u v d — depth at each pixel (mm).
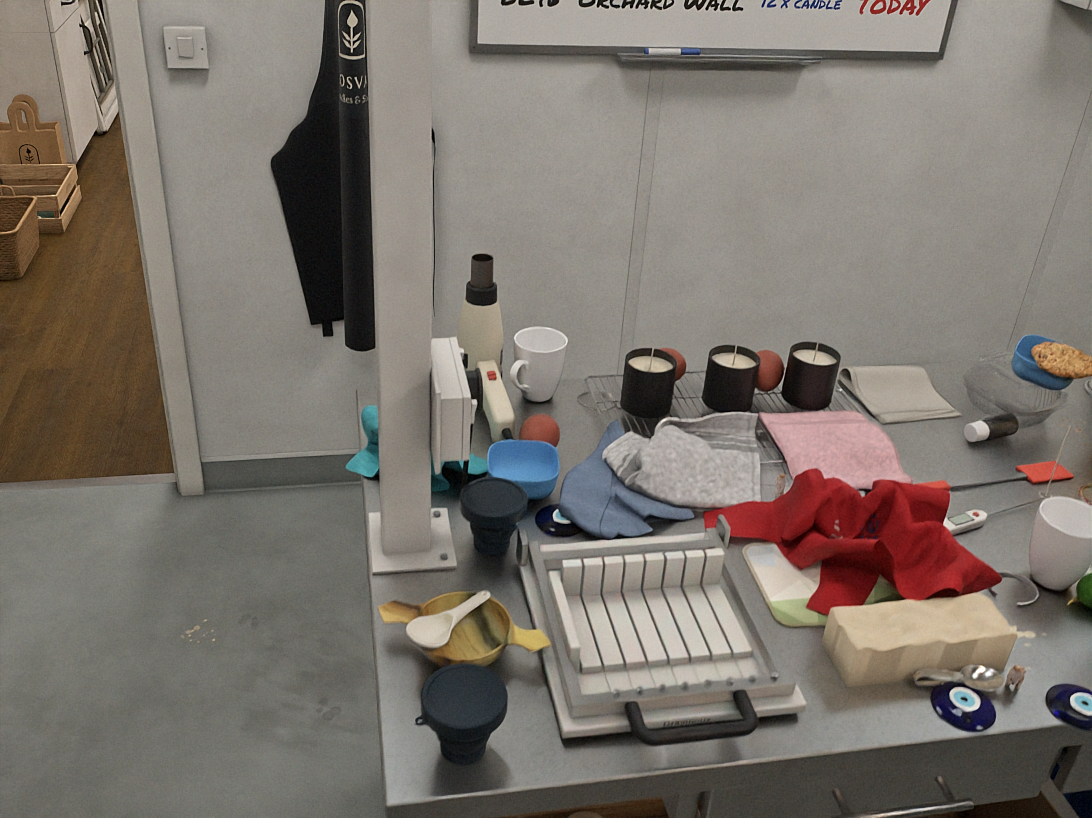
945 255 2948
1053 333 3168
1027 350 1699
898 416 1687
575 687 1098
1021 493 1527
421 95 1027
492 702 1027
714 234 2776
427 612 1201
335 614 2511
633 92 2533
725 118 2612
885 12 2528
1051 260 3025
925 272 2965
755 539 1397
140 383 3364
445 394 1173
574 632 1140
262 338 2689
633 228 2721
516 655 1188
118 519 2770
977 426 1620
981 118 2745
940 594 1323
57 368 3414
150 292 2556
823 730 1120
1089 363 1606
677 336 2922
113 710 2223
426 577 1293
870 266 2920
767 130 2650
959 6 2574
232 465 2868
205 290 2593
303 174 2468
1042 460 1607
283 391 2781
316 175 2477
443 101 2459
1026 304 3089
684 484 1449
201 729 2193
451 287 2714
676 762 1072
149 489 2889
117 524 2752
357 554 2705
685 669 1158
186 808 2028
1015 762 1220
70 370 3408
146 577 2583
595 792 1057
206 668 2340
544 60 2453
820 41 2536
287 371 2752
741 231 2787
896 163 2767
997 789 1242
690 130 2611
